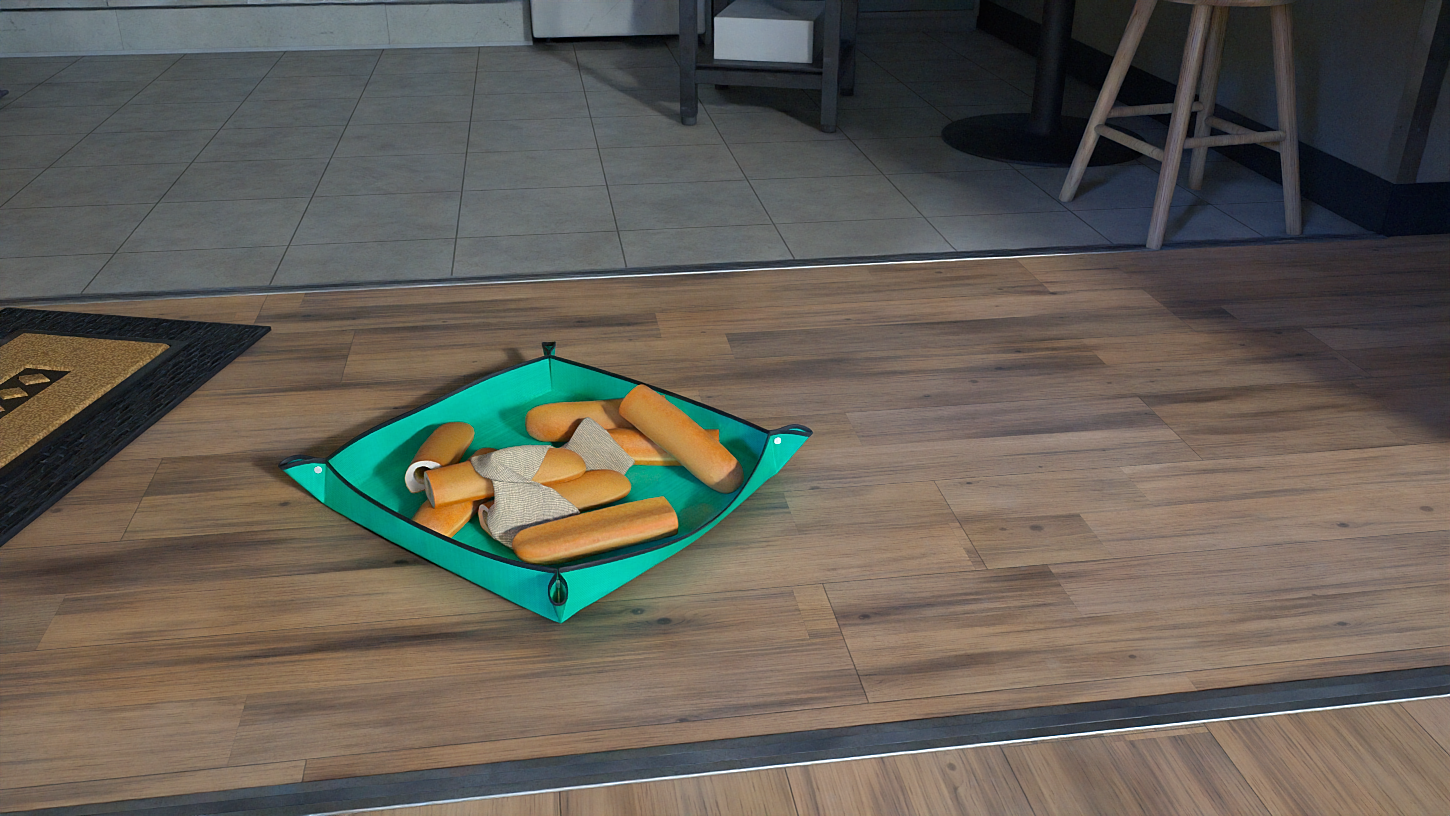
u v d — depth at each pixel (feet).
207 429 5.258
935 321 6.358
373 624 4.042
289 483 4.855
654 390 5.263
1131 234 7.613
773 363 5.886
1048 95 9.385
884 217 7.892
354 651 3.916
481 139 9.583
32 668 3.833
